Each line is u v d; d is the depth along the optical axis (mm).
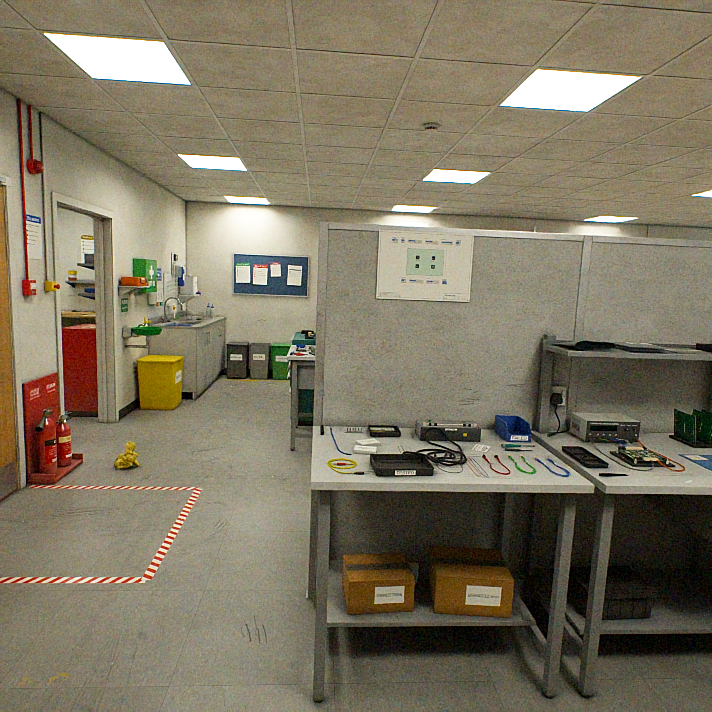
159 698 1874
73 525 3124
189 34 2431
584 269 2367
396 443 2157
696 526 2042
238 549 2926
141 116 3727
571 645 2056
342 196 6834
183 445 4682
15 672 1967
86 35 2479
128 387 5654
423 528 2493
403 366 2376
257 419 5650
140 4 2180
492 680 2026
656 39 2296
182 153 4798
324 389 2366
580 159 4424
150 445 4645
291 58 2647
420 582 2281
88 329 5346
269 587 2577
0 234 3310
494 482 1768
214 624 2286
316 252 8027
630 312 2415
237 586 2575
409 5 2102
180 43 2528
